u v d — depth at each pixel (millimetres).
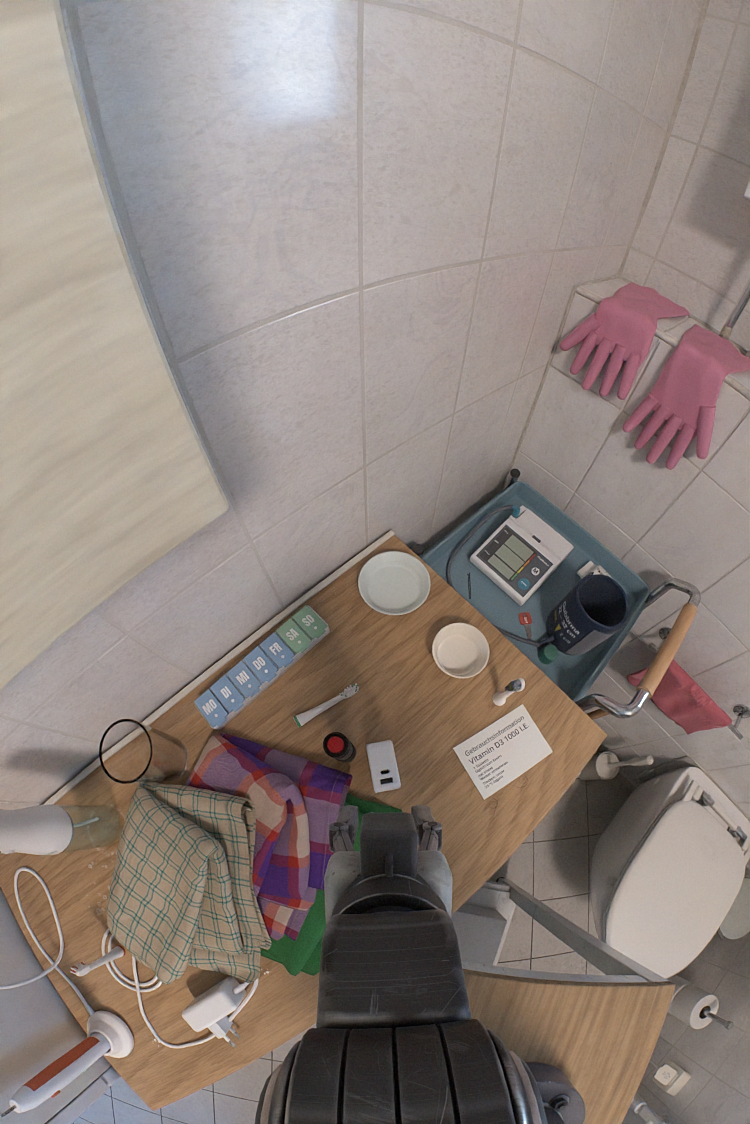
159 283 157
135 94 73
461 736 442
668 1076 418
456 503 711
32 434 61
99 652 309
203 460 104
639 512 600
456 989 67
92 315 55
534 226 303
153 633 353
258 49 82
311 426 326
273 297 211
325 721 446
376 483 469
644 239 419
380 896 110
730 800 749
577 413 582
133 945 276
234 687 437
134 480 90
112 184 102
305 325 245
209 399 236
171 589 334
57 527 80
